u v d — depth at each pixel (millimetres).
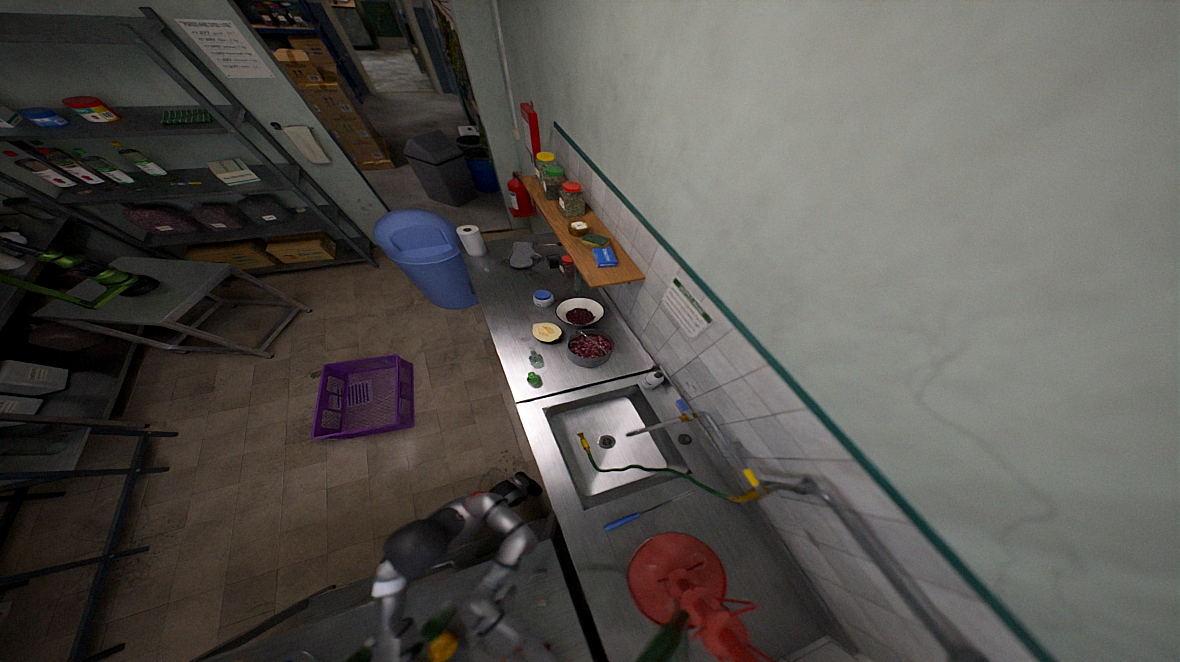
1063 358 357
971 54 333
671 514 1194
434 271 2137
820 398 698
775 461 939
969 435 469
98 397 1824
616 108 987
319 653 922
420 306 2669
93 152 1846
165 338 2310
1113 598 396
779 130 549
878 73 404
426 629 969
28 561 1548
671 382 1407
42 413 1751
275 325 2303
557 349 1611
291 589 1563
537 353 1587
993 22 313
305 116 1964
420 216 1891
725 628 731
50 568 1308
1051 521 422
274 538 1676
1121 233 295
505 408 2199
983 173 357
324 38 4166
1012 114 324
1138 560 365
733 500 874
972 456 476
